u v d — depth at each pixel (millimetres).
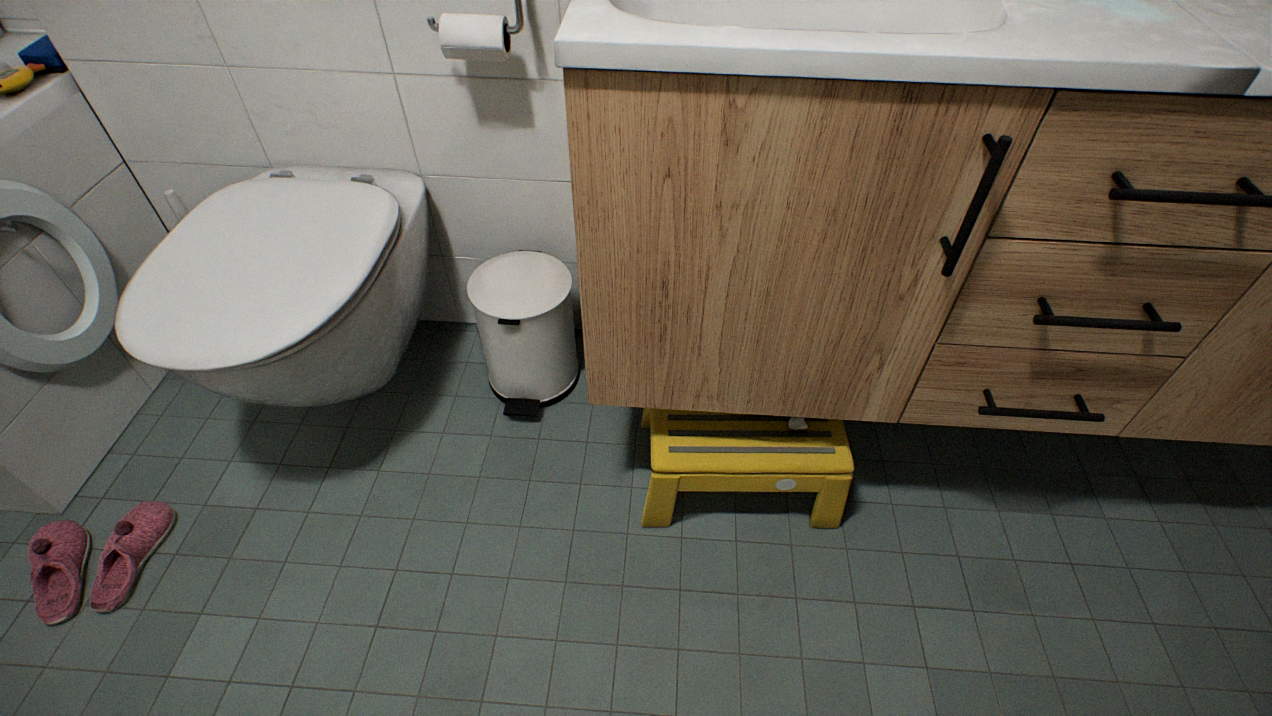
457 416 1401
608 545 1203
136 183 1357
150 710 1010
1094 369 908
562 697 1028
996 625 1112
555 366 1354
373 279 1045
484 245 1418
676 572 1170
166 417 1390
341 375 1073
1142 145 672
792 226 772
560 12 1063
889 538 1220
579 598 1135
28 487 1164
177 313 934
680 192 749
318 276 993
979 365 917
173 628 1093
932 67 621
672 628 1102
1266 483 1311
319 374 1021
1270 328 834
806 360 933
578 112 688
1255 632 1109
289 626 1097
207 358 884
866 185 727
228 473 1298
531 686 1038
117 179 1310
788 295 849
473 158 1266
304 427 1377
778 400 1001
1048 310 805
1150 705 1030
